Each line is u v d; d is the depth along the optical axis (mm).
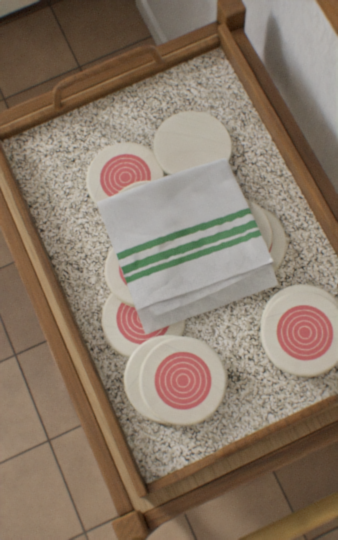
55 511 1431
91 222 886
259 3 979
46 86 1708
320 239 864
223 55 943
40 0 1751
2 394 1503
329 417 811
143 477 796
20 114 942
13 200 908
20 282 1572
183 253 842
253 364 825
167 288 830
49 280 833
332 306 820
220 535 1401
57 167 910
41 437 1474
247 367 825
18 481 1451
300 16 865
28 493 1443
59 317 861
